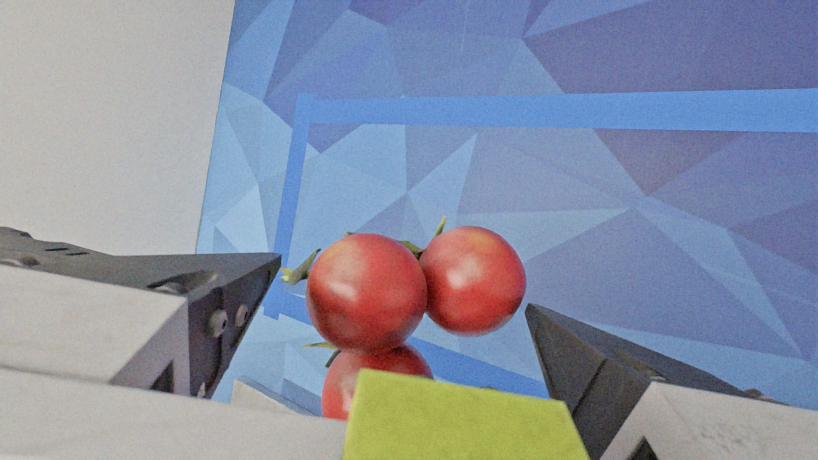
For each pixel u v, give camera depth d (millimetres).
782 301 277
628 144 332
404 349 133
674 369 95
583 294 342
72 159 481
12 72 425
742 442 68
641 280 321
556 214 358
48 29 444
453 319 128
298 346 509
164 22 545
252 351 552
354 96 489
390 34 467
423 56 442
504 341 374
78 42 468
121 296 64
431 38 438
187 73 583
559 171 359
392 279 109
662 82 323
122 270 79
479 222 395
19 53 427
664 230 315
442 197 418
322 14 527
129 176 538
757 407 78
